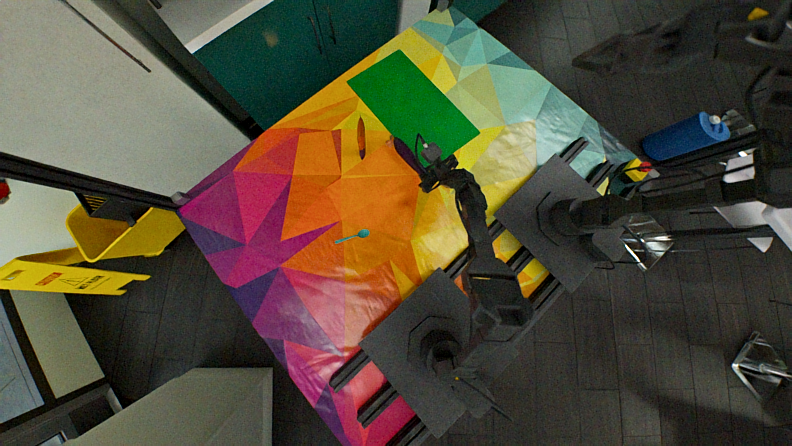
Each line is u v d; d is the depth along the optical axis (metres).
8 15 0.399
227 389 1.085
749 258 1.398
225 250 0.732
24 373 1.028
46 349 1.148
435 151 0.555
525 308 0.317
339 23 0.960
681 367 1.268
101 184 0.524
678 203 0.411
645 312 1.341
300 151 0.803
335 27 0.963
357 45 1.134
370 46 1.203
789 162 0.219
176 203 0.739
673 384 1.249
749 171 1.061
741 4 0.166
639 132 1.604
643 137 1.595
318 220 0.750
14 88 0.482
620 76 1.711
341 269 0.716
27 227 1.056
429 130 0.812
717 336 1.299
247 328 1.352
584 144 0.755
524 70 0.868
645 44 0.207
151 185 0.975
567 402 1.245
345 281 0.708
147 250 1.266
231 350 1.326
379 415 0.628
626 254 1.418
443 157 0.789
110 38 0.526
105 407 1.214
